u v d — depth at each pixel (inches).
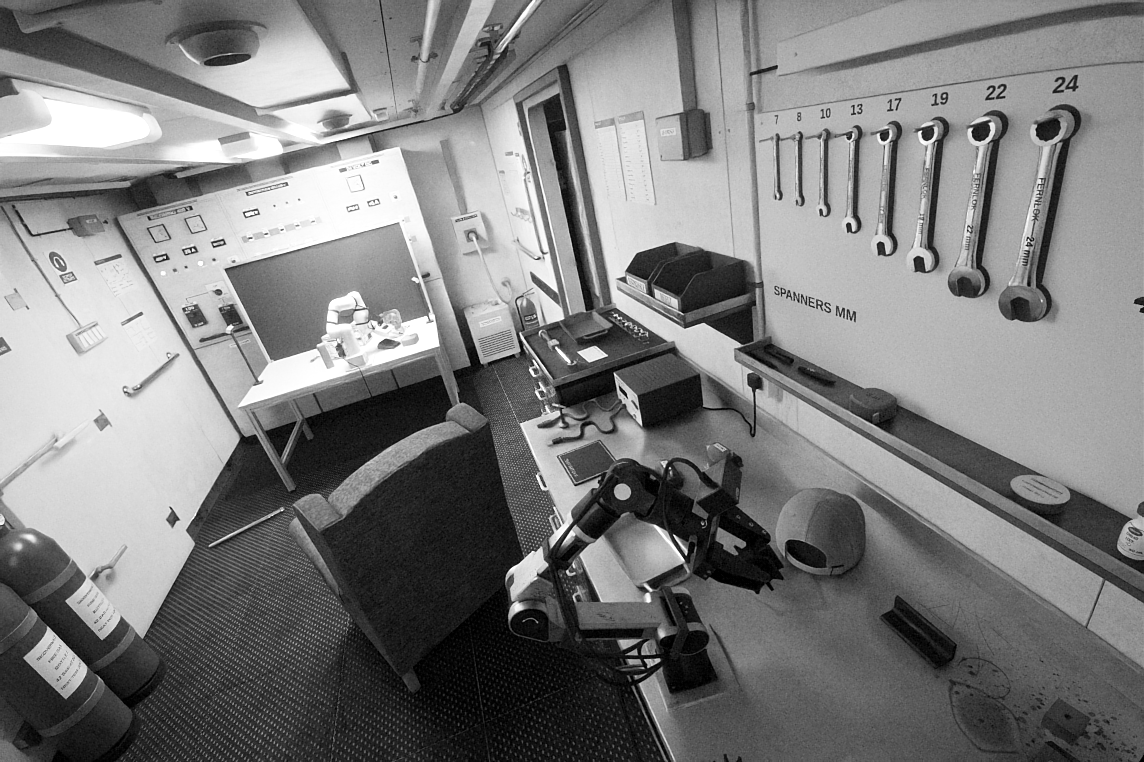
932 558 39.76
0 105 40.59
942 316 32.81
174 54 33.24
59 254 115.28
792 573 41.43
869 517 44.72
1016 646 32.72
